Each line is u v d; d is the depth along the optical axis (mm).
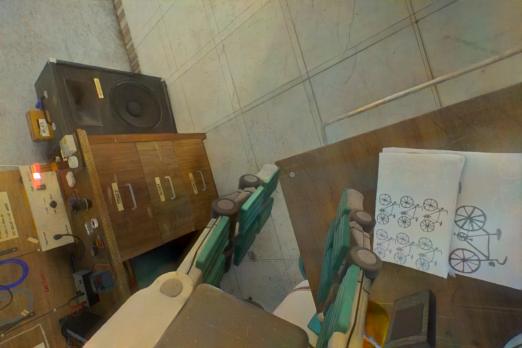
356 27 1135
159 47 2013
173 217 1481
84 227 1312
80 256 1435
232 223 133
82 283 1312
